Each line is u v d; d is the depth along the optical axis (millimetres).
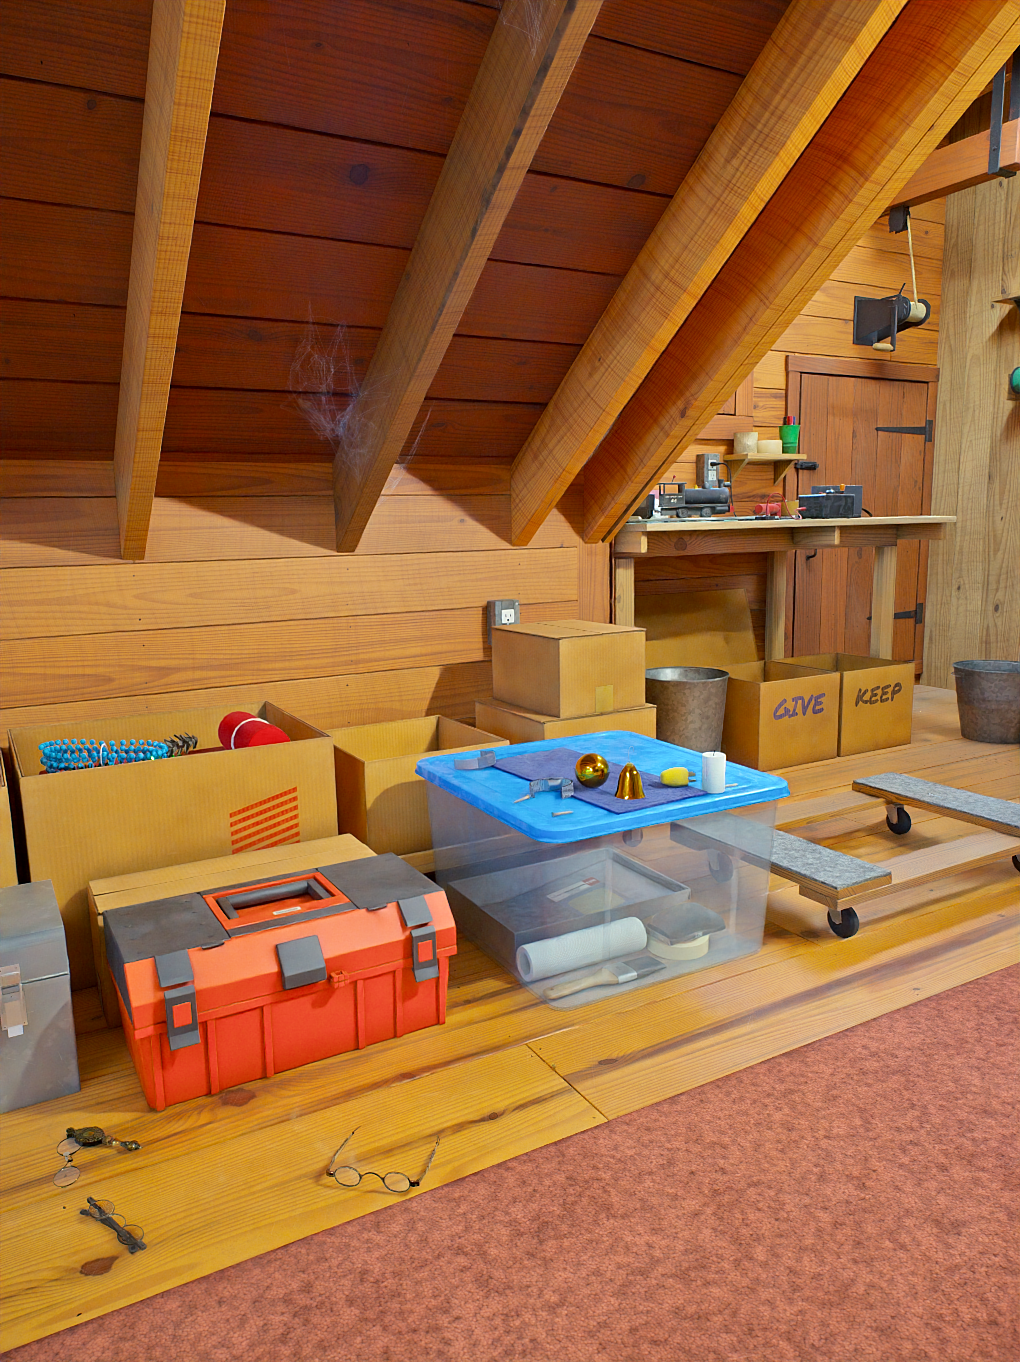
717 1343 887
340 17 1326
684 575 3536
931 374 3999
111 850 1592
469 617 2425
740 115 1626
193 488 2058
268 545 2153
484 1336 900
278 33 1320
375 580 2289
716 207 1698
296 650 2218
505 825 2040
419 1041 1423
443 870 2118
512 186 1463
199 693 2125
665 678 2968
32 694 1961
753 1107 1239
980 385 3870
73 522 1953
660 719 2770
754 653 3628
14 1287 977
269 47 1333
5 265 1507
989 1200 1064
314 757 1746
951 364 3972
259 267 1655
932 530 3131
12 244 1479
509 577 2466
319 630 2238
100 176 1425
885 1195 1075
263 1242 1031
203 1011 1266
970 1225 1027
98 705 2026
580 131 1607
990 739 3167
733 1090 1277
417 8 1347
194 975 1265
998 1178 1099
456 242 1570
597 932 1643
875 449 3902
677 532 2790
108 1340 904
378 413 1929
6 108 1300
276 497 2147
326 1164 1155
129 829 1601
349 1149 1182
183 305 1678
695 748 2764
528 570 2490
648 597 3435
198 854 1665
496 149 1432
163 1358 883
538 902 1895
